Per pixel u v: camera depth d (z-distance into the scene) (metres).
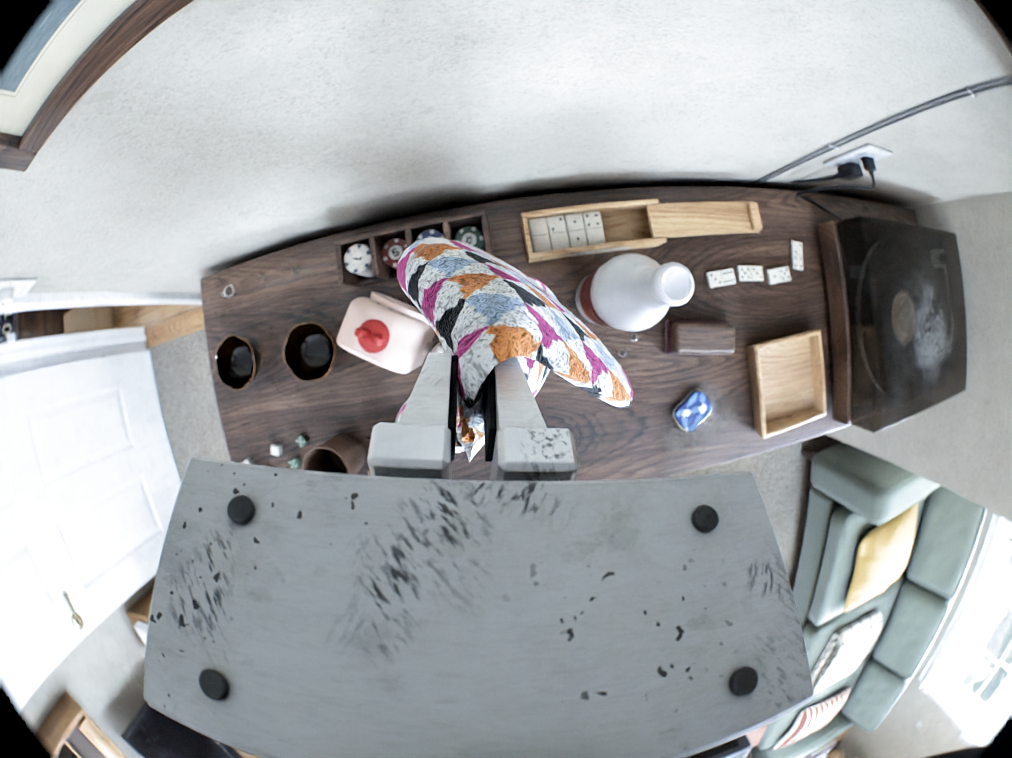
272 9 0.120
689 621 0.063
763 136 0.382
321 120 0.267
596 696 0.053
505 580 0.067
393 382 0.599
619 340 0.597
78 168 0.138
